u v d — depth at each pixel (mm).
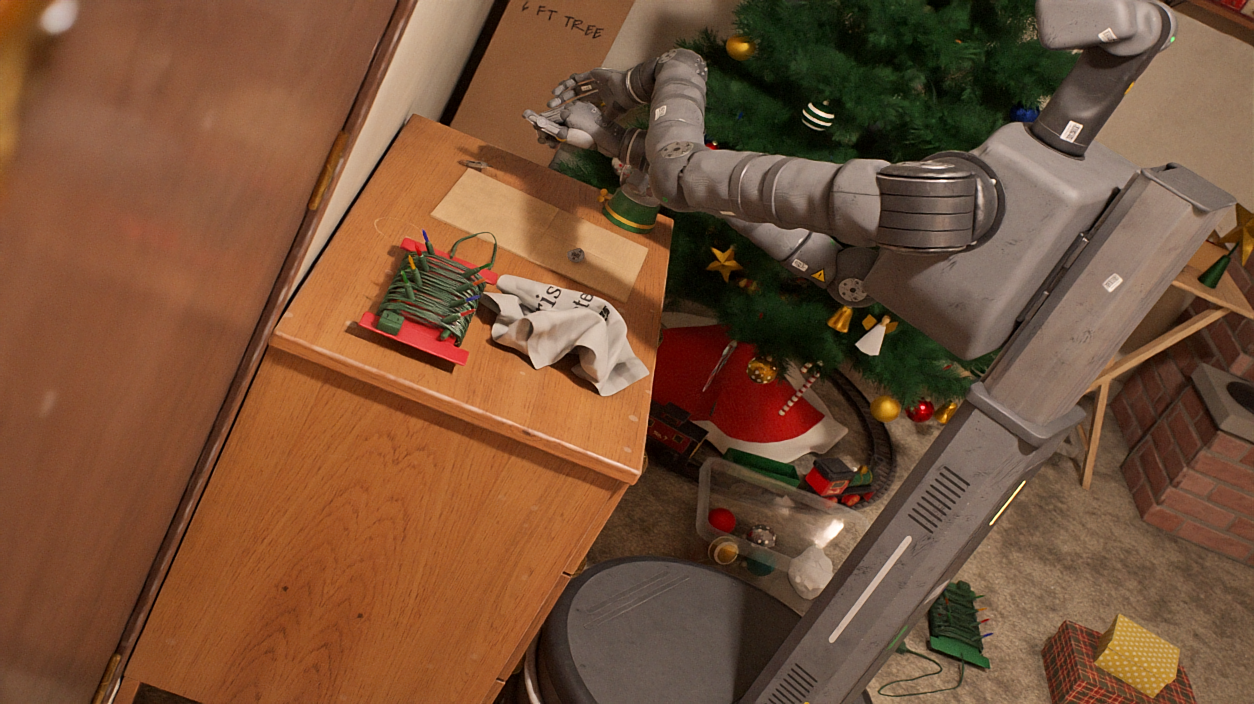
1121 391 4460
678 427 3120
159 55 568
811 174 1740
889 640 2023
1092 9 1694
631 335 2051
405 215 2081
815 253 2183
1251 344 3907
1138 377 4402
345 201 1955
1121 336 1821
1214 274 3605
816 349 2967
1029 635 3189
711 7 3988
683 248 3109
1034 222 1708
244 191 976
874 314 3135
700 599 2373
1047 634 3222
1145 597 3546
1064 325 1791
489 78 3809
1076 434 4199
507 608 1896
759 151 3019
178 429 1281
